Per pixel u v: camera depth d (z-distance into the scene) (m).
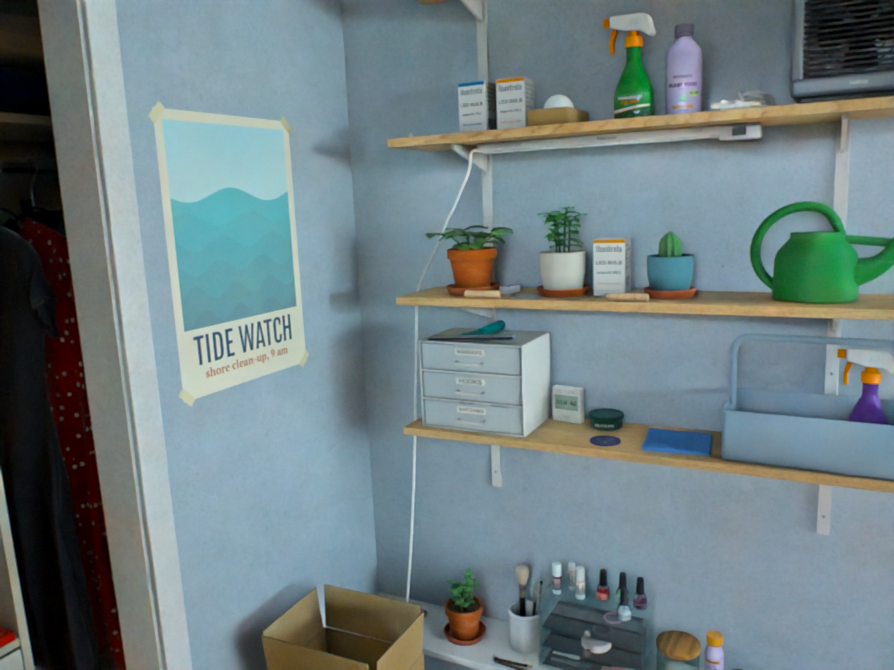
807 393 1.455
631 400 1.650
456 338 1.603
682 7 1.457
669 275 1.408
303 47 1.687
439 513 1.944
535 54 1.609
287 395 1.694
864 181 1.367
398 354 1.913
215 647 1.521
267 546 1.654
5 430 1.480
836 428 1.282
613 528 1.725
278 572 1.692
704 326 1.549
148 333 1.321
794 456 1.324
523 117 1.558
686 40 1.359
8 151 1.820
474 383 1.611
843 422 1.275
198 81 1.413
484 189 1.708
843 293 1.278
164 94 1.343
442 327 1.839
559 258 1.497
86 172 1.238
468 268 1.600
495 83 1.662
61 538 1.464
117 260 1.255
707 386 1.568
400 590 2.052
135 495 1.331
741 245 1.487
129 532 1.359
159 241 1.349
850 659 1.531
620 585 1.686
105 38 1.213
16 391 1.433
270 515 1.659
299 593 1.765
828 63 1.315
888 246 1.254
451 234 1.550
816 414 1.453
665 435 1.528
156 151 1.333
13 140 1.810
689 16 1.454
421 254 1.829
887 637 1.490
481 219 1.738
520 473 1.812
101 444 1.350
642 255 1.581
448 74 1.710
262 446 1.625
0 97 1.471
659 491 1.658
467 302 1.559
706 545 1.630
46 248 1.453
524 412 1.568
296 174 1.687
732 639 1.641
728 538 1.605
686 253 1.539
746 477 1.564
